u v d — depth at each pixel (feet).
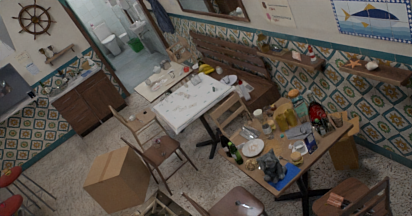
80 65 20.389
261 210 8.910
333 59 9.372
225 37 14.333
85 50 20.271
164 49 24.231
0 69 18.501
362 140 10.734
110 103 20.550
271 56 11.107
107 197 13.403
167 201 10.702
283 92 13.143
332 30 8.668
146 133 17.632
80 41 19.996
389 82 7.495
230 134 14.463
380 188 6.774
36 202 17.240
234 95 11.592
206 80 13.654
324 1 8.251
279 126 9.279
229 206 9.487
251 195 9.440
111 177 12.754
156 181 14.001
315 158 8.150
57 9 18.953
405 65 7.461
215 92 12.618
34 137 20.379
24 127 19.951
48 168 19.513
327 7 8.296
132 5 23.775
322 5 8.394
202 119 13.664
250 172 8.742
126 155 13.531
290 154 8.605
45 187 17.999
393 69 7.692
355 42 8.269
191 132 15.876
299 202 10.401
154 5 18.185
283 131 9.322
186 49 18.744
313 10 8.778
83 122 20.102
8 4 17.830
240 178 12.257
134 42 27.900
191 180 13.337
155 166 12.501
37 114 20.073
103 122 20.871
